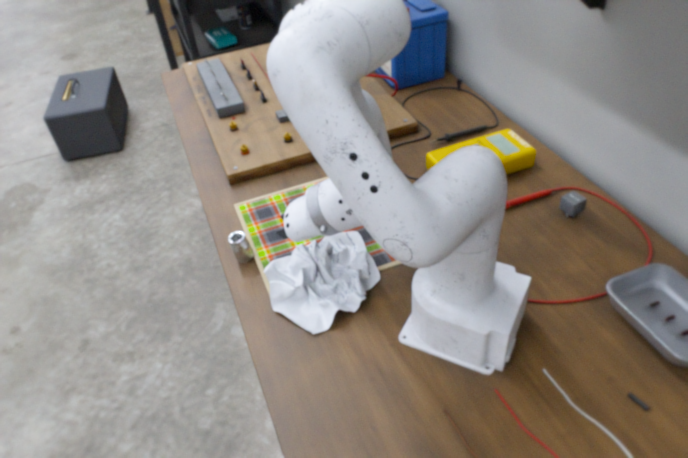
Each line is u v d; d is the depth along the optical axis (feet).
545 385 2.266
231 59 4.784
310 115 1.696
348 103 1.664
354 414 2.245
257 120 3.951
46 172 9.319
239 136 3.808
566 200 2.945
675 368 2.271
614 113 2.949
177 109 4.351
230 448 5.313
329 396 2.318
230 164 3.558
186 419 5.589
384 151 1.698
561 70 3.237
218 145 3.745
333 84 1.654
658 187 2.819
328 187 2.475
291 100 1.717
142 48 13.030
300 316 2.627
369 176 1.693
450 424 2.176
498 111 3.899
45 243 7.902
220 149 3.704
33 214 8.454
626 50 2.750
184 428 5.516
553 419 2.153
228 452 5.284
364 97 2.365
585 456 2.035
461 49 4.211
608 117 2.999
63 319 6.767
